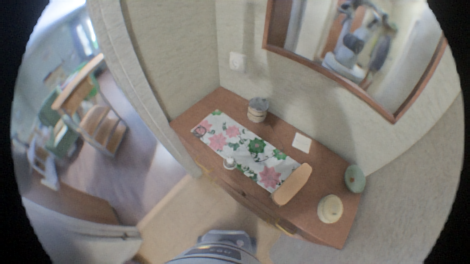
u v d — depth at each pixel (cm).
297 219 35.7
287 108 56.0
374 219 23.8
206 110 61.8
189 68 51.8
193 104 66.7
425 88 10.0
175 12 31.2
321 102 43.0
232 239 72.3
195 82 59.4
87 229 31.1
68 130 95.4
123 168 118.0
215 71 66.0
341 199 38.1
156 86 43.7
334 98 38.3
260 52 45.9
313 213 36.4
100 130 116.7
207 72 61.9
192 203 106.0
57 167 90.5
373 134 33.4
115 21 17.9
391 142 28.1
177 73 48.4
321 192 40.5
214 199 109.4
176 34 37.4
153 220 92.3
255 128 56.5
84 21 118.0
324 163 47.2
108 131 116.4
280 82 49.6
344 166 46.0
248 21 39.0
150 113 46.5
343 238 29.1
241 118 59.4
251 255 31.1
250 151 50.0
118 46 23.4
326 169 45.7
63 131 88.4
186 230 91.4
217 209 104.4
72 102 58.5
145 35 29.0
